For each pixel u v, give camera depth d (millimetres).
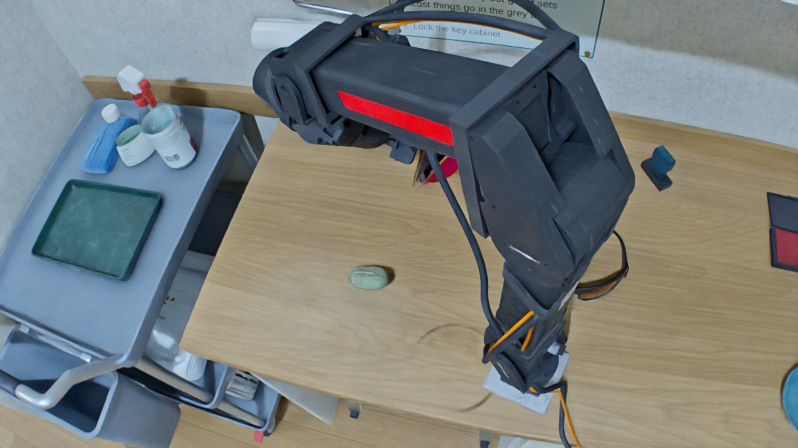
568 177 302
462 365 658
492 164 267
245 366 676
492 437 1344
